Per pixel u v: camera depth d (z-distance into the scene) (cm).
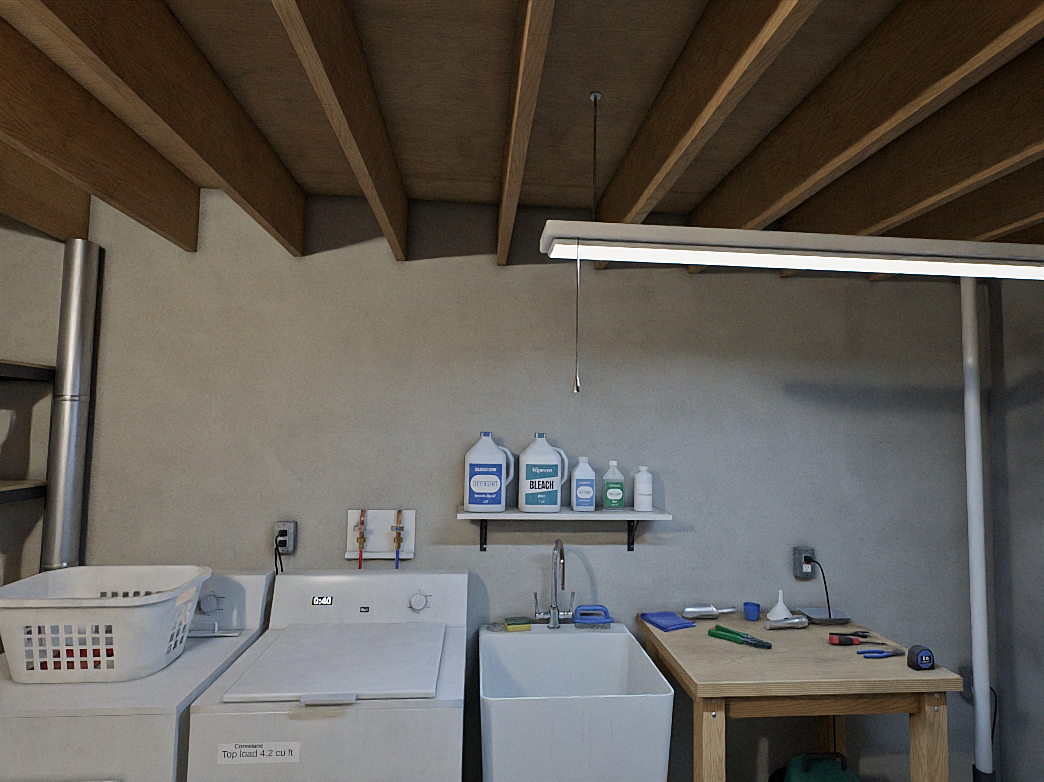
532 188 210.4
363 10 121.2
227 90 149.7
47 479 203.3
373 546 212.5
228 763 137.3
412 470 216.1
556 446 221.5
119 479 206.6
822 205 205.8
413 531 214.1
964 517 234.7
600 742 158.0
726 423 228.1
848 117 131.7
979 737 198.4
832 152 137.4
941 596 231.6
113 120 163.7
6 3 121.1
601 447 223.1
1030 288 221.6
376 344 217.8
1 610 144.6
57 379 196.8
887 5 117.1
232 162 153.7
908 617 229.9
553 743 156.8
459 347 220.6
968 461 205.2
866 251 105.6
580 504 206.6
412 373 218.3
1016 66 132.1
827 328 234.5
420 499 215.7
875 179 178.4
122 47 105.9
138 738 135.9
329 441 214.0
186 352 211.5
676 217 231.7
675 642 188.9
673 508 224.1
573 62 137.2
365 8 120.6
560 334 224.4
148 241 212.7
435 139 175.6
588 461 222.3
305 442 213.2
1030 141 128.3
